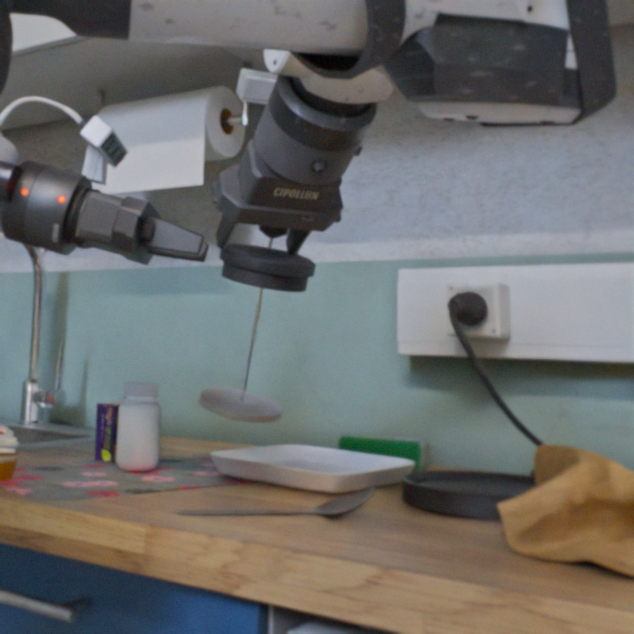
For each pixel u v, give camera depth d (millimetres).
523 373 1145
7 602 772
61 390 1513
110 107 1424
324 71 390
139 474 977
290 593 621
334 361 1304
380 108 1317
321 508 789
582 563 620
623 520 676
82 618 776
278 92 701
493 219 1196
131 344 1533
